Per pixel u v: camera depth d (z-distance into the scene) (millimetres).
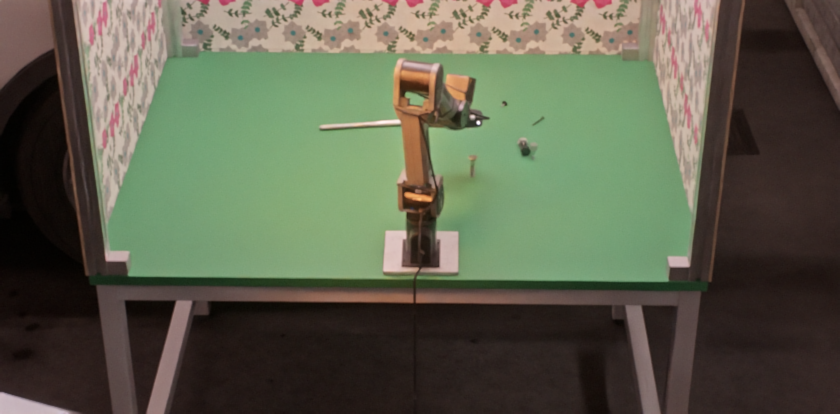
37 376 4204
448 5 3948
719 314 4439
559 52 4010
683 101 3464
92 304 4490
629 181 3461
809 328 4382
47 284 4578
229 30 3998
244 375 4203
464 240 3255
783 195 4999
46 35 4103
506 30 3981
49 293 4538
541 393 4133
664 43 3775
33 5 4056
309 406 4089
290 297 3177
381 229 3293
